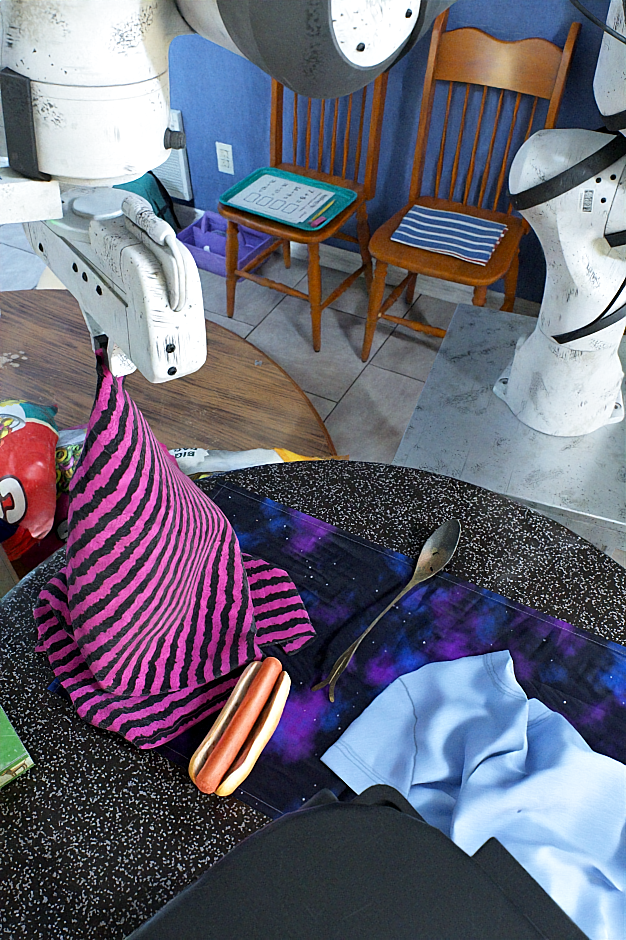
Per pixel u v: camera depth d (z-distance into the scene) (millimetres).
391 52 371
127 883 597
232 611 732
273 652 730
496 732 646
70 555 623
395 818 321
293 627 733
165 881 597
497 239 2333
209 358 1513
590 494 1005
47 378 1482
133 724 662
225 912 298
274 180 2636
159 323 413
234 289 2777
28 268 3128
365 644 733
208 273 3076
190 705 690
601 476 1027
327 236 2420
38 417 1220
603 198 843
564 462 1045
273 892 303
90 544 598
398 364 2667
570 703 689
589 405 1053
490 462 1048
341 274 3052
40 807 637
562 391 1038
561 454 1056
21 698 704
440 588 775
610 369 1028
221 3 357
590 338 971
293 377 2631
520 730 626
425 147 2440
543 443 1071
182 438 1362
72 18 355
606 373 1027
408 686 700
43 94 375
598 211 854
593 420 1073
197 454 1201
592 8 2066
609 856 591
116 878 599
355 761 655
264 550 812
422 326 2467
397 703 689
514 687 672
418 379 2612
